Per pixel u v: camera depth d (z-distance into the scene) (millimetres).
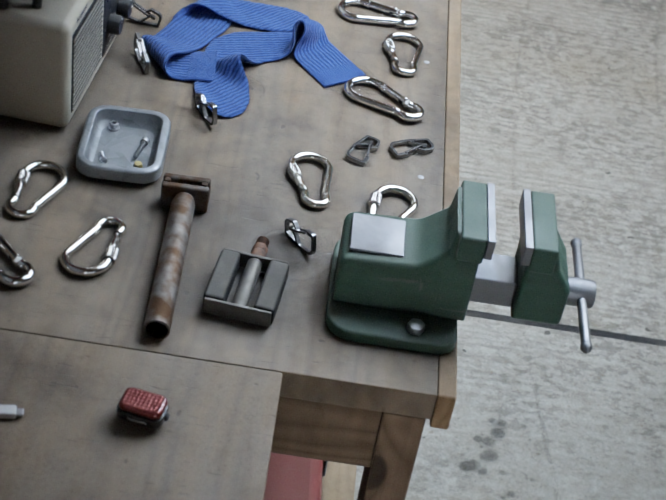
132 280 1459
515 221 3143
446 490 2486
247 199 1595
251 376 1331
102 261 1460
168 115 1704
